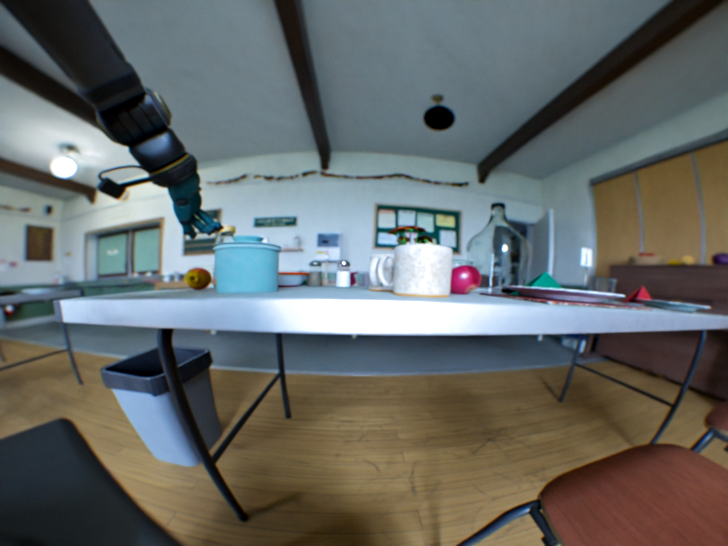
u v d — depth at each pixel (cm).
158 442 52.5
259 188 264.7
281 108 157.5
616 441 65.8
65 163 112.9
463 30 61.5
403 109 165.8
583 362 172.8
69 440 8.4
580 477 21.7
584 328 25.3
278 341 90.3
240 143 214.8
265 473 61.5
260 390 123.7
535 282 57.5
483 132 190.6
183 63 71.5
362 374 157.3
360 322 23.1
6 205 119.6
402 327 23.5
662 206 121.4
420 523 44.5
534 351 213.9
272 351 198.9
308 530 40.9
